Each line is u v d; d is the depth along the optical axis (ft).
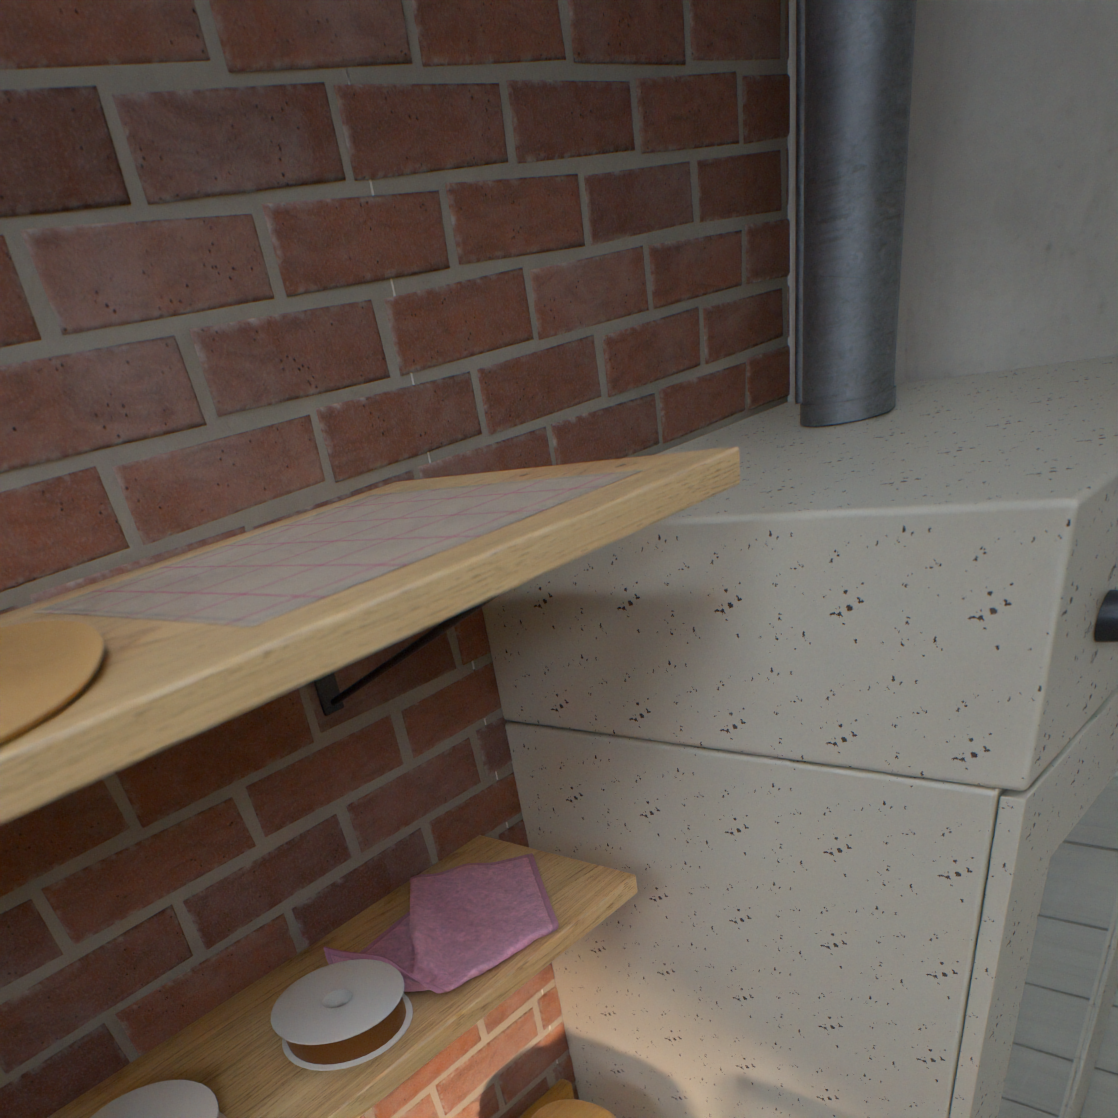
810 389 3.324
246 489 2.490
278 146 2.277
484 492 2.227
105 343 2.146
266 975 3.028
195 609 1.706
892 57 2.727
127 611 1.833
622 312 3.278
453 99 2.571
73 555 2.231
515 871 3.258
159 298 2.192
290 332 2.442
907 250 3.709
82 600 2.069
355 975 2.724
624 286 3.247
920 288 3.750
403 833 3.293
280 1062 2.624
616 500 1.821
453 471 2.956
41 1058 2.570
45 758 1.191
